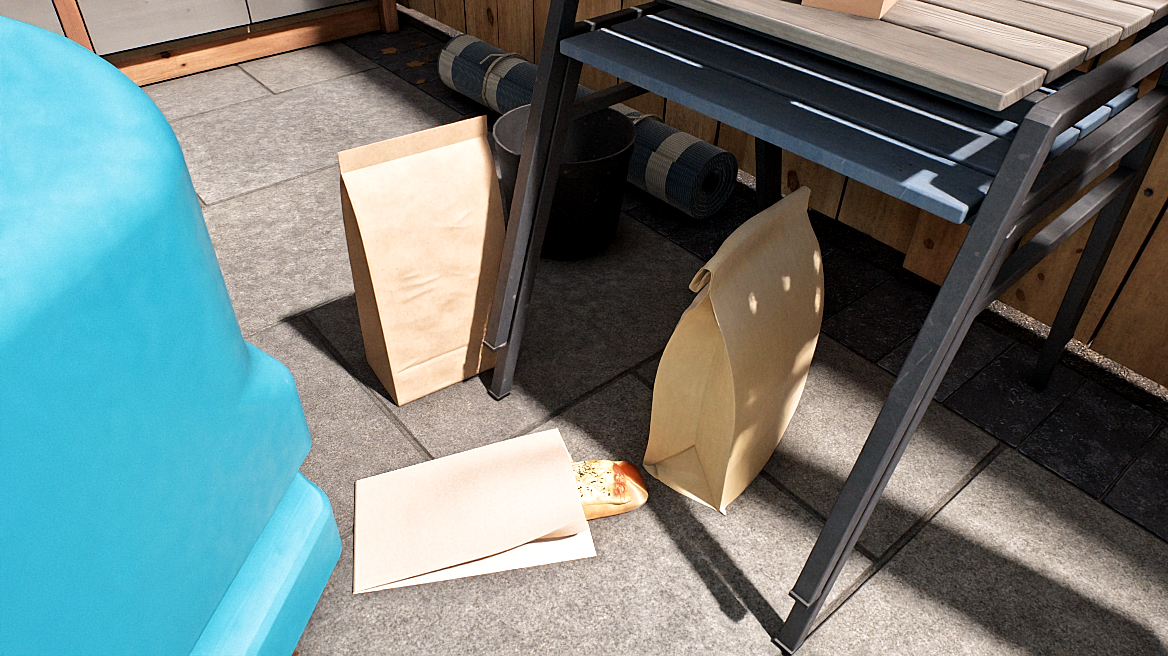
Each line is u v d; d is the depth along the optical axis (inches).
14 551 15.95
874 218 49.66
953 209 21.80
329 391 41.13
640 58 29.86
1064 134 25.41
